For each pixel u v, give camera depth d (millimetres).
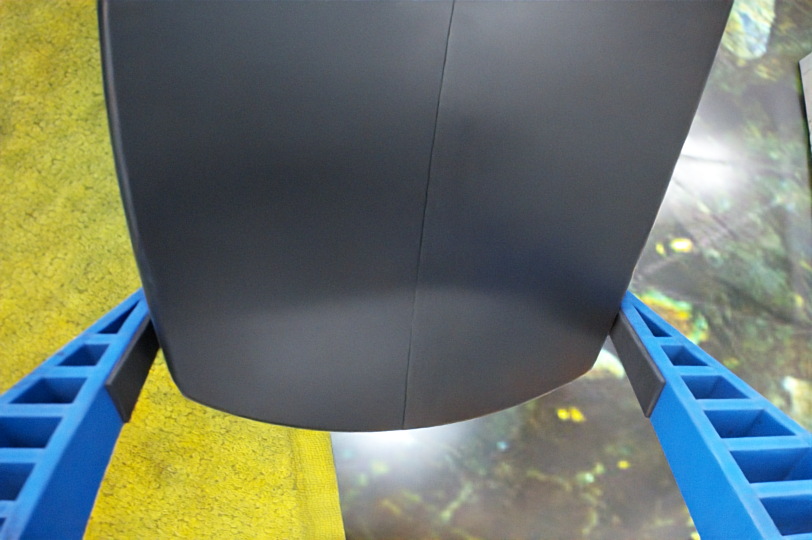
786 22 231
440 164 98
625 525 210
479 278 115
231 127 83
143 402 171
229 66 78
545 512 203
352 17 79
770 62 228
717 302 219
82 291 167
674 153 111
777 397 224
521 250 114
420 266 109
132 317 110
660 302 214
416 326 117
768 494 90
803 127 231
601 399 208
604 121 102
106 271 169
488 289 117
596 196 111
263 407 118
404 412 131
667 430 113
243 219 93
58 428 83
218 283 99
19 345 162
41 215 164
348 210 98
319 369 116
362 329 114
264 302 104
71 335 166
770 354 224
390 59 84
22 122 162
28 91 162
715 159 221
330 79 84
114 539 168
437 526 195
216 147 84
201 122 81
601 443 208
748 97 225
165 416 173
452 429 196
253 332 107
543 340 130
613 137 105
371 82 86
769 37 229
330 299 108
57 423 87
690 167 218
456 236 108
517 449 201
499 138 98
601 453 208
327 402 122
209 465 175
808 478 103
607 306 130
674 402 110
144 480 171
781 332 225
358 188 96
